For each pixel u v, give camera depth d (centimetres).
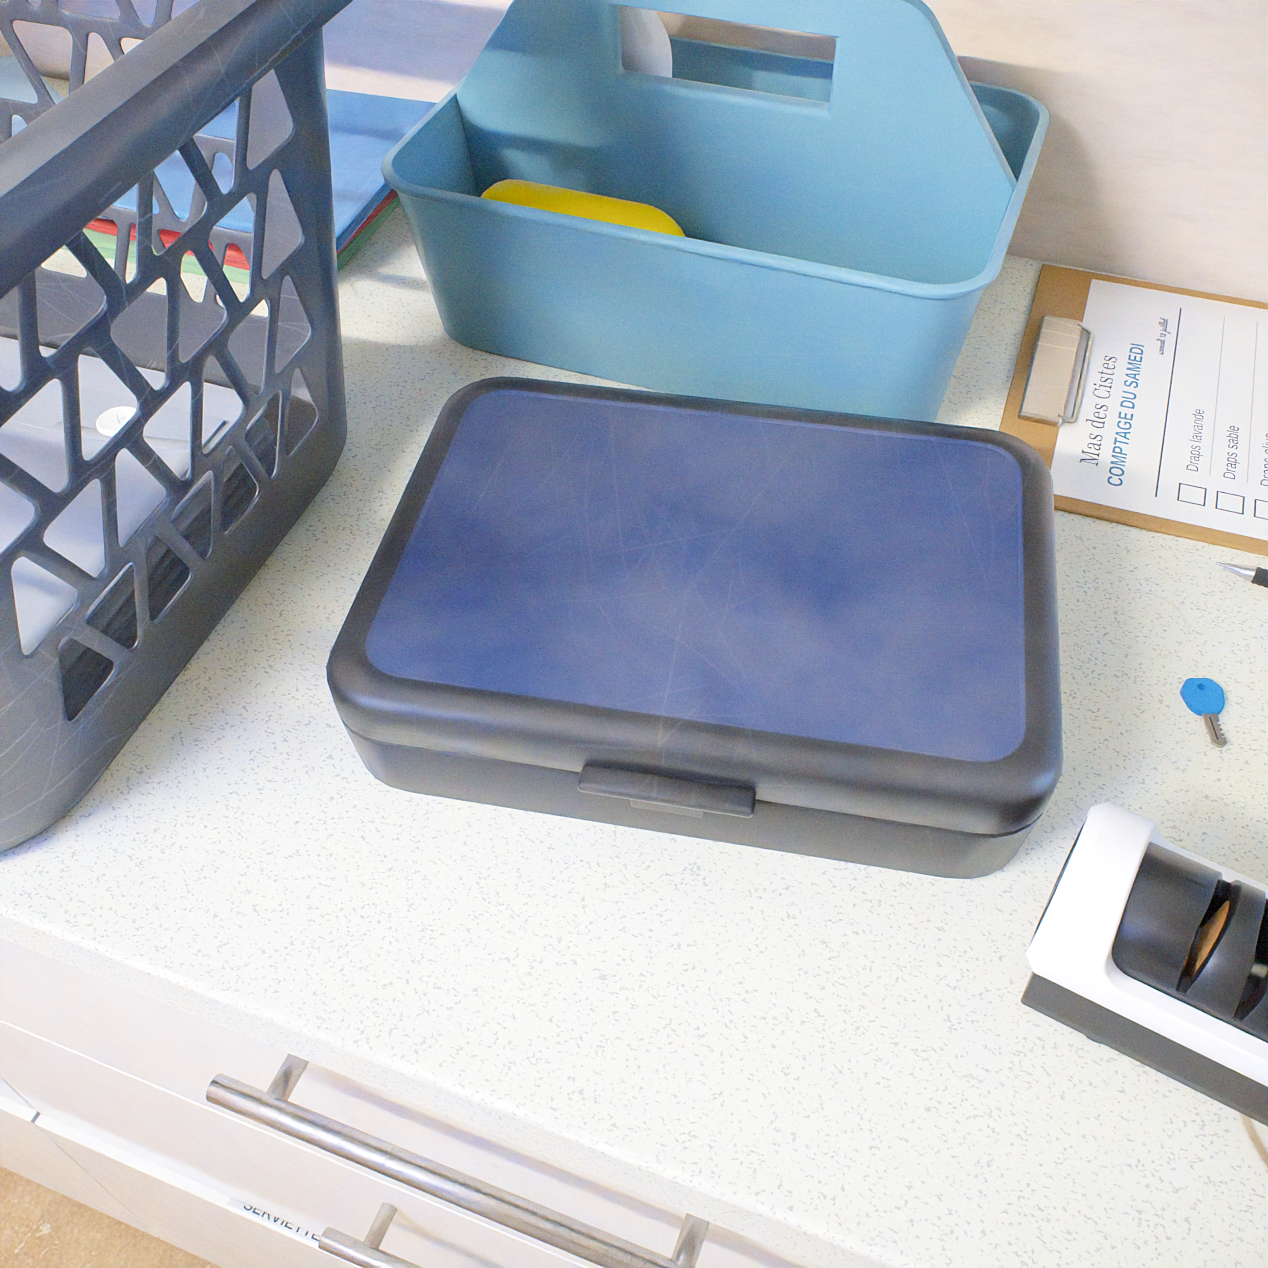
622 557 54.4
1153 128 72.6
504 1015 47.8
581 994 48.3
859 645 50.8
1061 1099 45.3
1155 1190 43.2
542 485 57.5
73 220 38.0
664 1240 57.7
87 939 50.2
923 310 60.8
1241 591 61.4
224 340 52.6
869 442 59.0
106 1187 109.8
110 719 53.7
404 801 54.2
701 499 56.7
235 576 60.3
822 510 56.1
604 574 53.7
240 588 61.3
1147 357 73.1
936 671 49.9
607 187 73.8
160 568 60.1
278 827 53.5
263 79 59.5
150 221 45.4
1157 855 43.8
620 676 50.0
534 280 68.6
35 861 52.6
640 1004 47.9
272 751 56.1
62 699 49.8
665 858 52.1
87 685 56.9
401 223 84.8
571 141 72.5
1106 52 70.5
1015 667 49.9
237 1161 82.4
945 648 50.6
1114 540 63.8
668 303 66.4
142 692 55.5
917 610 52.0
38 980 65.9
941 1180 43.5
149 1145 90.5
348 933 50.1
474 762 50.8
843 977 48.5
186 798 54.5
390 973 49.0
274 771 55.4
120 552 50.3
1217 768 54.6
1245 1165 43.7
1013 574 53.3
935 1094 45.5
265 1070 62.0
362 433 70.5
